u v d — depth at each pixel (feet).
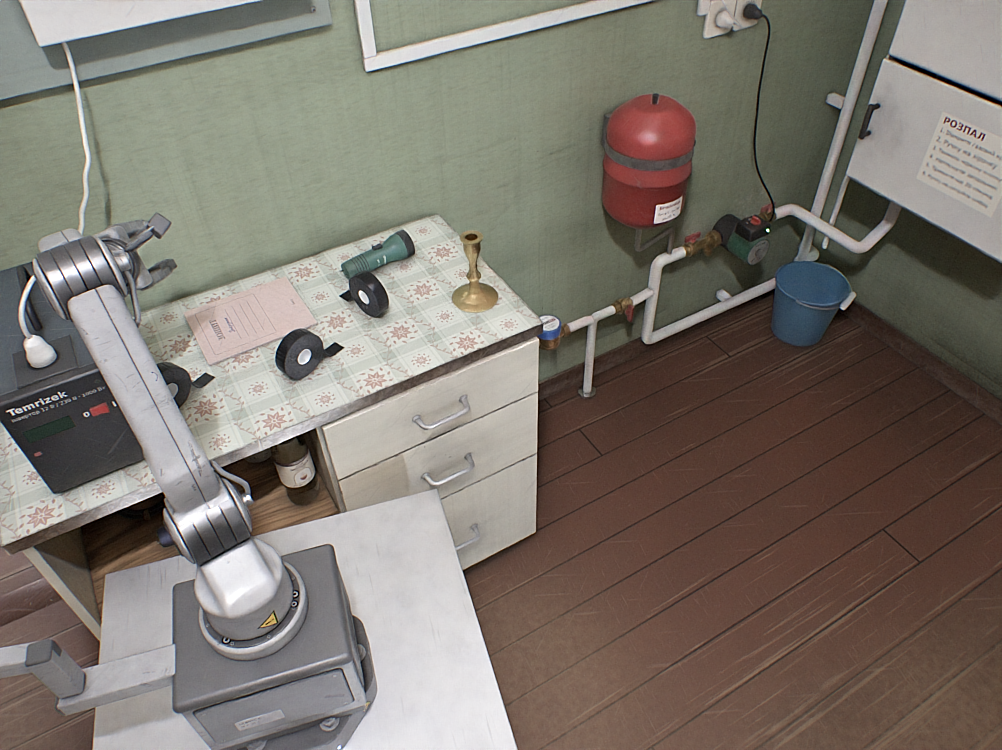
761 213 7.379
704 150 6.654
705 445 7.070
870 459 6.902
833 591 5.974
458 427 4.750
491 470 5.221
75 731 5.341
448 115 5.117
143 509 4.798
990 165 5.391
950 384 7.491
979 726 5.211
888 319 7.941
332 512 4.819
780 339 8.059
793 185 7.663
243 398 4.194
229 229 4.802
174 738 3.333
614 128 5.519
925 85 5.592
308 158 4.785
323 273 4.996
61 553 4.117
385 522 4.122
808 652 5.625
